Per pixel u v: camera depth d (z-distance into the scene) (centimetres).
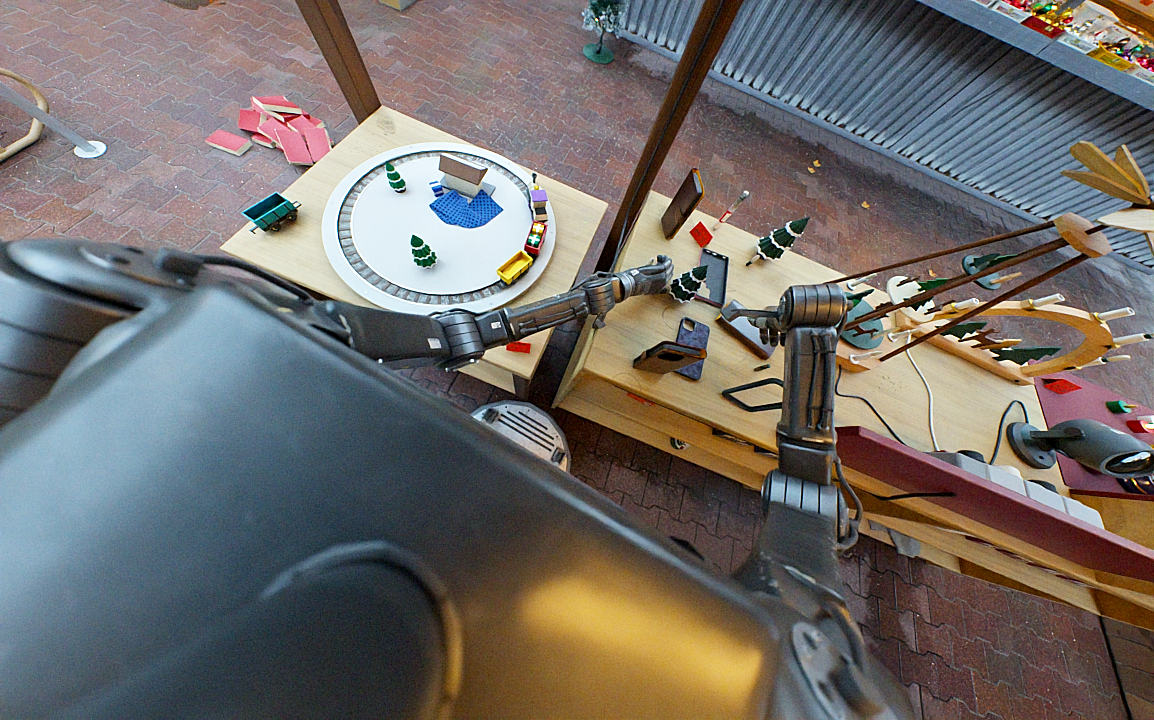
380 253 70.7
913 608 137.6
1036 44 187.7
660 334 66.8
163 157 152.3
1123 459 60.1
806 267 83.1
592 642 9.3
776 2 226.0
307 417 10.1
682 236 78.9
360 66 80.2
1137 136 221.2
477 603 9.2
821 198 239.7
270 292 22.3
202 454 9.3
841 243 223.7
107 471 8.7
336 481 9.6
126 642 7.6
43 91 153.8
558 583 9.7
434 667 7.5
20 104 125.5
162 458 9.1
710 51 50.4
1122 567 56.4
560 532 10.2
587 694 8.8
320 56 198.0
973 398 76.5
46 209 133.4
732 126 254.4
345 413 10.4
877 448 49.0
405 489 9.9
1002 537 63.6
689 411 61.3
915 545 134.8
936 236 249.0
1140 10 212.1
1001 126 240.6
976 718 126.0
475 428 11.8
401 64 209.0
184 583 8.2
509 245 78.0
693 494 138.7
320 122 174.8
